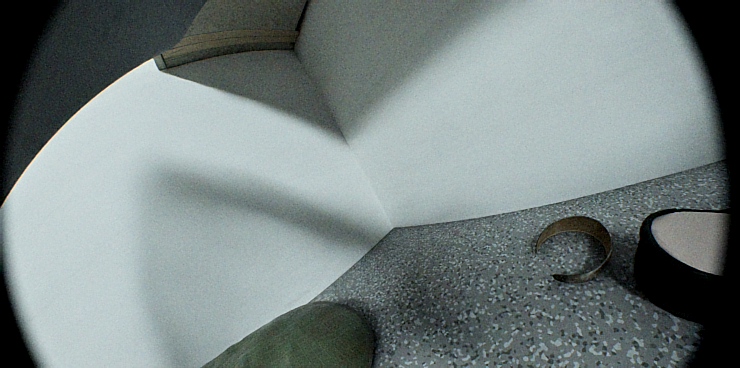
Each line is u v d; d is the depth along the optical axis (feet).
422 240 0.677
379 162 0.854
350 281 0.654
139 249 0.208
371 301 0.466
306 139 0.805
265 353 0.184
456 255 0.455
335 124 0.941
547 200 0.313
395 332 0.303
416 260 0.564
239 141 0.585
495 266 0.307
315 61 0.775
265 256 0.575
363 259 0.808
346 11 0.443
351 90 0.729
